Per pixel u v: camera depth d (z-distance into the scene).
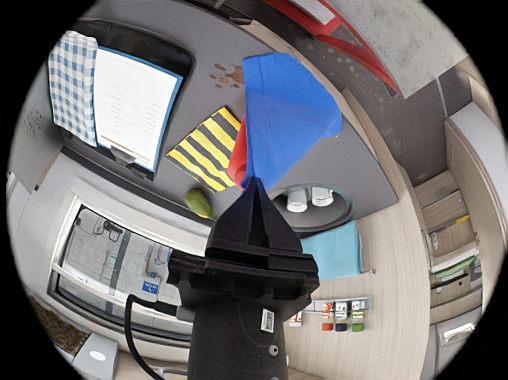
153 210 0.567
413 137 1.073
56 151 0.308
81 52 0.109
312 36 0.626
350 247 0.496
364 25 0.104
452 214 1.029
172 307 0.081
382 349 0.264
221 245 0.079
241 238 0.087
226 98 0.265
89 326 0.220
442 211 1.164
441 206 1.191
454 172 0.970
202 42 0.177
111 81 0.196
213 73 0.225
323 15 0.394
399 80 0.148
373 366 0.244
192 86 0.245
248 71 0.217
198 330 0.067
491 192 0.330
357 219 0.573
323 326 0.433
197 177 0.462
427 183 1.423
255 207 0.133
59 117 0.226
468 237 0.824
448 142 0.879
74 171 0.382
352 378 0.261
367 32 0.111
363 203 0.482
